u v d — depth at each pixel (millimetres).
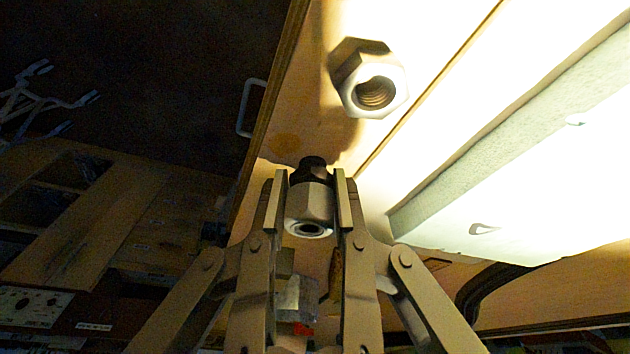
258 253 83
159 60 1275
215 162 1882
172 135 1683
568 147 92
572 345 1182
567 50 85
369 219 181
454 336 63
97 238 1335
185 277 76
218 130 1629
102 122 1621
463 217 134
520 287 303
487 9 81
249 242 86
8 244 1447
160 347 61
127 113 1554
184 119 1570
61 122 1547
